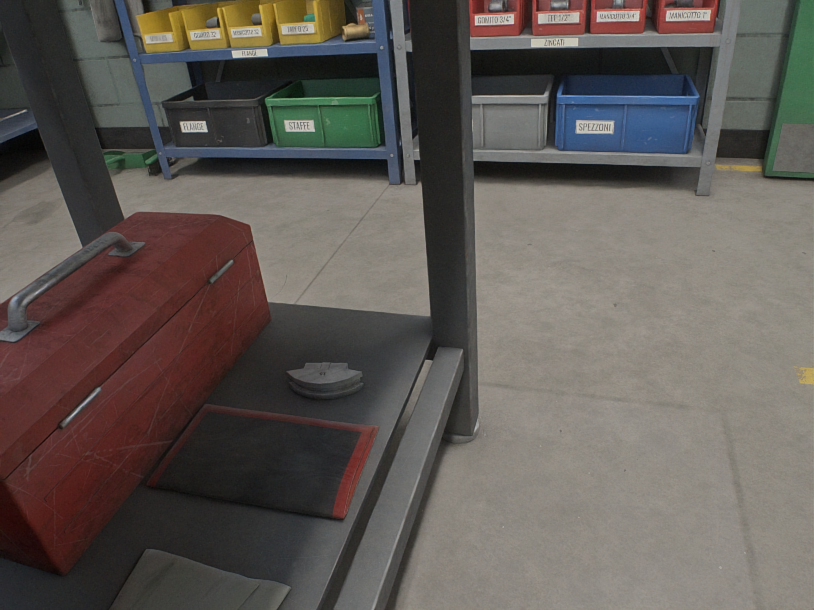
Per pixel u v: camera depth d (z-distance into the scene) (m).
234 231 0.901
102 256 0.814
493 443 1.033
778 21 1.817
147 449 0.740
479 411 1.103
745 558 0.808
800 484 0.902
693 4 1.773
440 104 0.745
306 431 0.772
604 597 0.782
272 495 0.688
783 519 0.853
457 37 0.698
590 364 1.189
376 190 2.052
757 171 1.948
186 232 0.858
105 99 2.648
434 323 0.924
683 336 1.240
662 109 1.741
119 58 2.521
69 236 1.945
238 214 1.975
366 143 2.056
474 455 1.014
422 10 0.692
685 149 1.772
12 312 0.657
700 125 2.009
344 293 1.495
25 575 0.629
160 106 2.591
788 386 1.086
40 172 2.576
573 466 0.975
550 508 0.910
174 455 0.752
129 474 0.712
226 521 0.674
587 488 0.936
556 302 1.386
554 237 1.658
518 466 0.986
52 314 0.692
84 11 2.448
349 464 0.719
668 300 1.356
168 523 0.677
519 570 0.827
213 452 0.751
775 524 0.848
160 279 0.767
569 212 1.786
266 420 0.795
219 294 0.866
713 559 0.812
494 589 0.806
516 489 0.946
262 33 1.944
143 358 0.721
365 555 0.638
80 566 0.635
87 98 2.672
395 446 1.046
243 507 0.690
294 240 1.773
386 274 1.558
